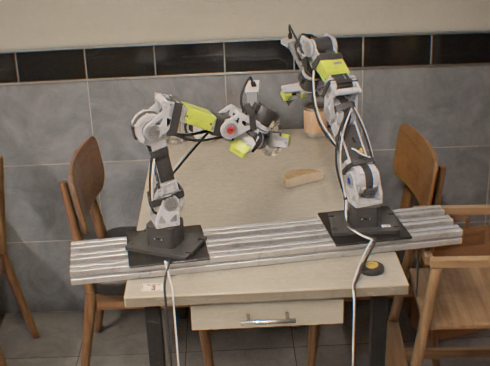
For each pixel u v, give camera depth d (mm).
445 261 2272
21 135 3219
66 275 3455
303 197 2645
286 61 3135
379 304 2215
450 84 3184
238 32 3097
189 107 2139
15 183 3294
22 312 3277
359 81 3171
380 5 3071
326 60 2357
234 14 3071
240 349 3222
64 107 3181
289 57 3130
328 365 3105
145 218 2547
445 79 3176
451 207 2573
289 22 3087
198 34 3096
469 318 2384
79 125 3210
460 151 3289
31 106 3176
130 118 3205
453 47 3129
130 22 3073
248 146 2208
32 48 3099
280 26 3092
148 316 2211
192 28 3087
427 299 2311
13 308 3509
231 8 3063
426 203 2717
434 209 2432
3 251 3143
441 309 2435
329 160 2921
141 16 3065
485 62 3154
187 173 2860
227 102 3190
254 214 2544
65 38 3089
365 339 3250
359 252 2280
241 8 3064
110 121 3207
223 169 2881
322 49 2388
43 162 3264
